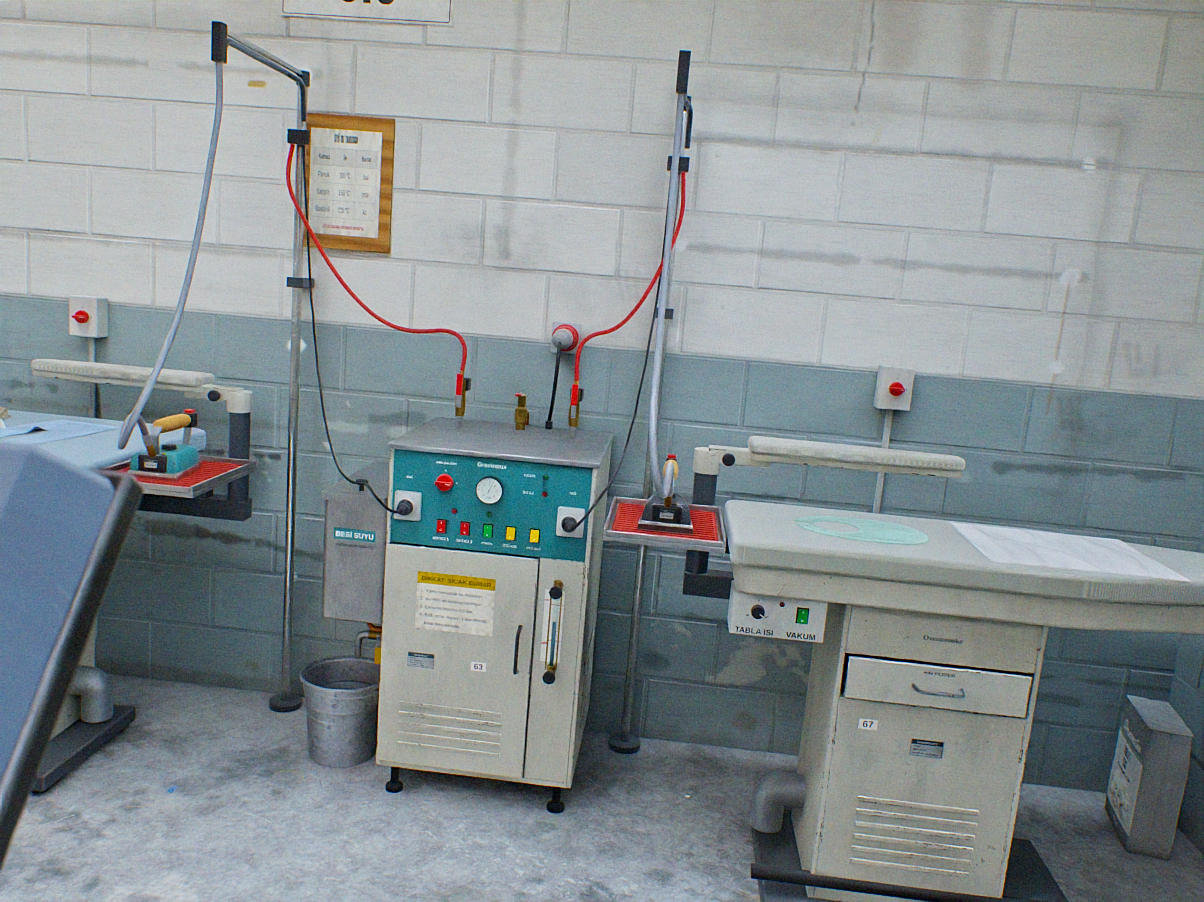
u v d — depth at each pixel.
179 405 2.993
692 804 2.661
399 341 2.893
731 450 2.470
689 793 2.717
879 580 2.024
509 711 2.483
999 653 2.055
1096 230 2.655
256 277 2.902
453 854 2.344
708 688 2.981
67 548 0.474
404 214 2.829
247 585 3.070
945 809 2.119
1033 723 2.903
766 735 2.988
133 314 2.958
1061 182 2.644
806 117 2.679
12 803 0.433
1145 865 2.543
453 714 2.499
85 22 2.825
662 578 2.936
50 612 0.462
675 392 2.840
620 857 2.387
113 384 2.847
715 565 2.914
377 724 2.757
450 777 2.698
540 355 2.860
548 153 2.762
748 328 2.789
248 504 2.917
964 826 2.121
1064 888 2.410
